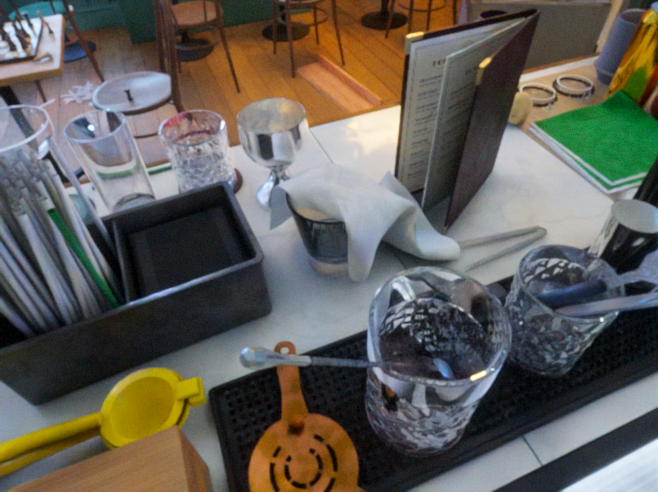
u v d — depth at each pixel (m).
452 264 0.531
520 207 0.596
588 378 0.416
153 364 0.453
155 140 2.621
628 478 0.580
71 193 0.647
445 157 0.538
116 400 0.392
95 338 0.397
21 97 3.036
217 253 0.457
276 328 0.477
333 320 0.482
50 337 0.368
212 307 0.439
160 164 0.688
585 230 0.563
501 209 0.595
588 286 0.376
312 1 2.865
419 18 3.783
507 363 0.429
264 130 0.590
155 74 2.216
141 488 0.287
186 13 2.790
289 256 0.549
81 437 0.376
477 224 0.577
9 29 1.878
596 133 0.696
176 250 0.462
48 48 1.770
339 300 0.500
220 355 0.457
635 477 0.581
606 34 3.012
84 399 0.429
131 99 2.043
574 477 0.370
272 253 0.553
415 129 0.538
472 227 0.573
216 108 2.854
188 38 3.398
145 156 2.512
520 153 0.680
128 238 0.494
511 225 0.574
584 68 0.860
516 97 0.704
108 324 0.393
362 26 3.702
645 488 0.572
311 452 0.386
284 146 0.519
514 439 0.388
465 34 0.475
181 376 0.410
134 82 2.168
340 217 0.429
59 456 0.393
